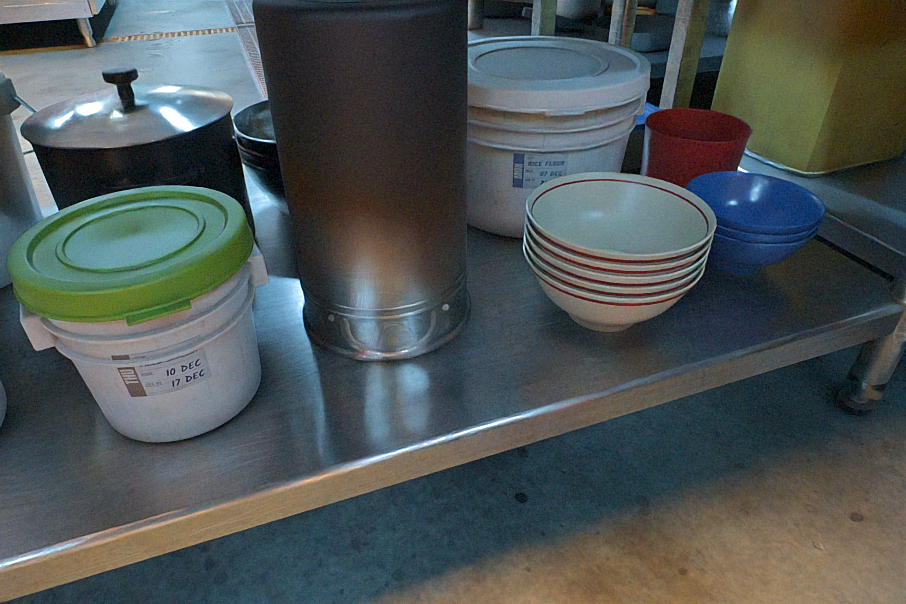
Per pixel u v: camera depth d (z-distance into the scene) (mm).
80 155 577
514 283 675
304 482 462
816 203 655
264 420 510
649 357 569
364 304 536
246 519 460
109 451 484
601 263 506
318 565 575
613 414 552
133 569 574
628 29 984
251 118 812
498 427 506
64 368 567
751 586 553
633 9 969
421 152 471
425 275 535
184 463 473
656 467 664
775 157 951
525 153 682
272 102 475
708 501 628
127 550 435
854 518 609
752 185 714
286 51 429
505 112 659
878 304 634
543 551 584
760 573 563
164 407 464
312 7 409
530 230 556
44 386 547
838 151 908
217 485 456
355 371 558
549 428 530
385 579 563
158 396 456
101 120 593
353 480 478
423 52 431
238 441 491
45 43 2426
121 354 426
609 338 593
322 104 440
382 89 432
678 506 623
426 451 490
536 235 546
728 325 608
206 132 626
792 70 890
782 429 707
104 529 426
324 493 475
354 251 506
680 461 671
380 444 487
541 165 688
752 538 592
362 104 436
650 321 615
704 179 711
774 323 609
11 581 413
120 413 470
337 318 556
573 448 688
